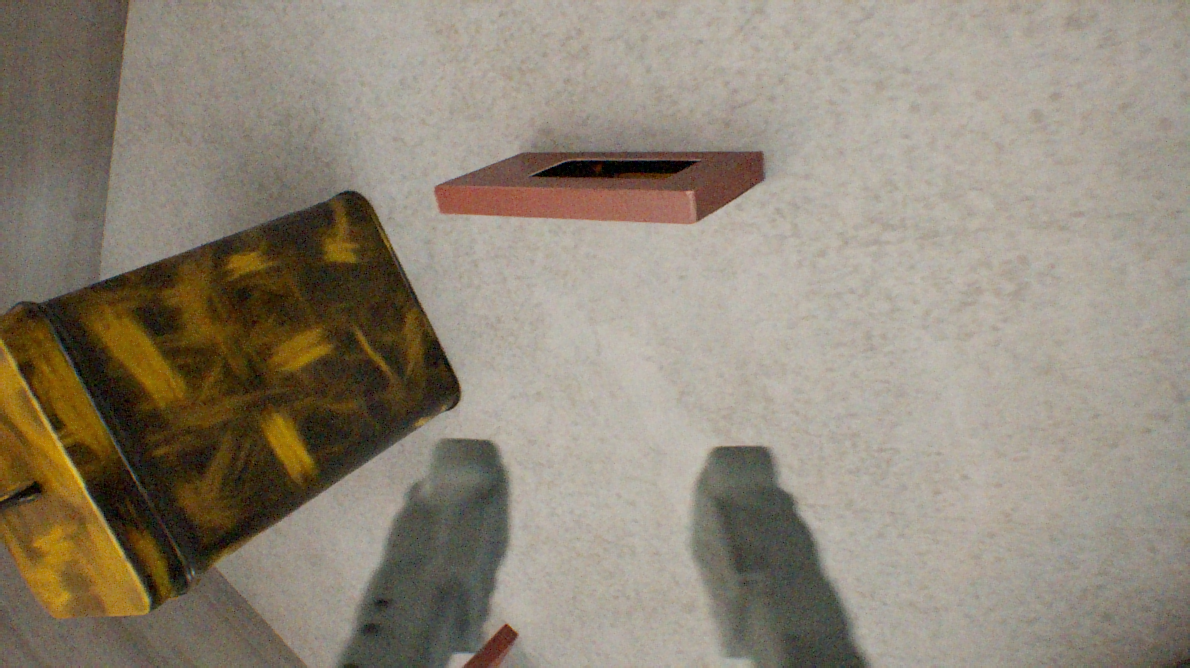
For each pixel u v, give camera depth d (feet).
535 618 2.409
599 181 1.473
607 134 1.694
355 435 1.950
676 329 1.784
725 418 1.804
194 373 1.712
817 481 1.743
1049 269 1.360
